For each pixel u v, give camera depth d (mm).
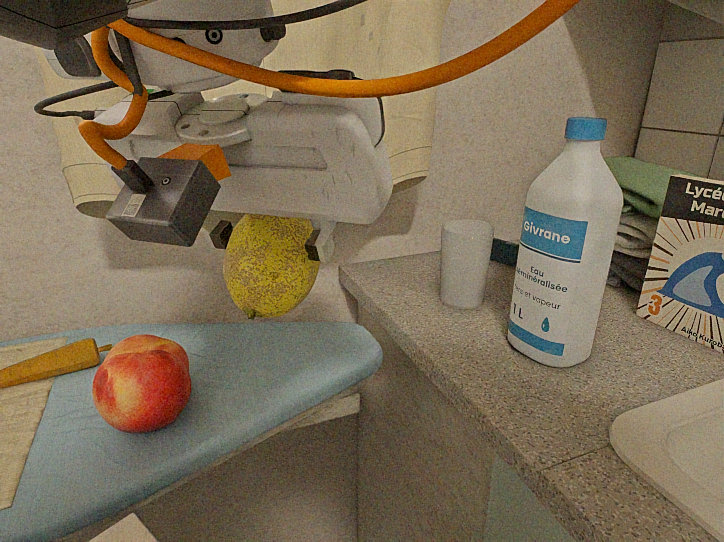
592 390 471
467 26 723
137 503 402
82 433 441
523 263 502
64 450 421
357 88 196
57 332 654
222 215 593
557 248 461
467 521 568
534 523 416
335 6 182
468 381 484
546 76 808
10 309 621
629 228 668
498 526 470
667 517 335
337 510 988
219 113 291
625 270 690
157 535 837
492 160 827
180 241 247
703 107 813
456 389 479
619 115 901
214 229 371
